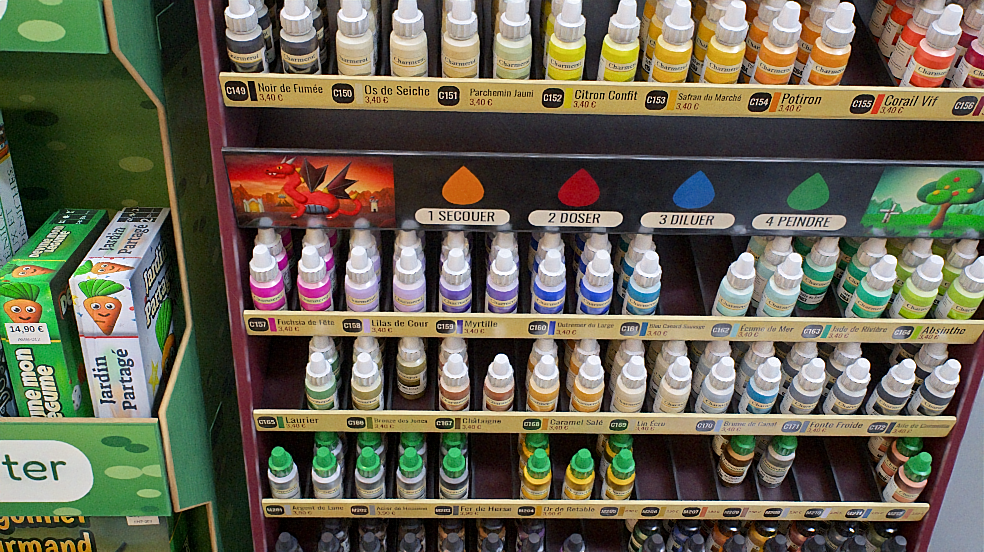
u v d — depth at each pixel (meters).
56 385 0.696
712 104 0.670
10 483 0.714
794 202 0.697
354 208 0.694
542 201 0.692
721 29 0.639
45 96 0.794
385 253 0.810
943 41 0.645
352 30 0.629
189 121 0.746
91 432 0.695
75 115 0.800
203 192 0.791
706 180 0.680
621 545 0.911
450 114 0.801
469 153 0.661
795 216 0.708
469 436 0.895
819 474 0.882
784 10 0.632
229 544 0.906
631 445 0.827
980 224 0.717
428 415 0.780
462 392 0.768
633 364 0.755
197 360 0.781
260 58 0.647
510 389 0.770
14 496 0.720
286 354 0.842
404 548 0.841
